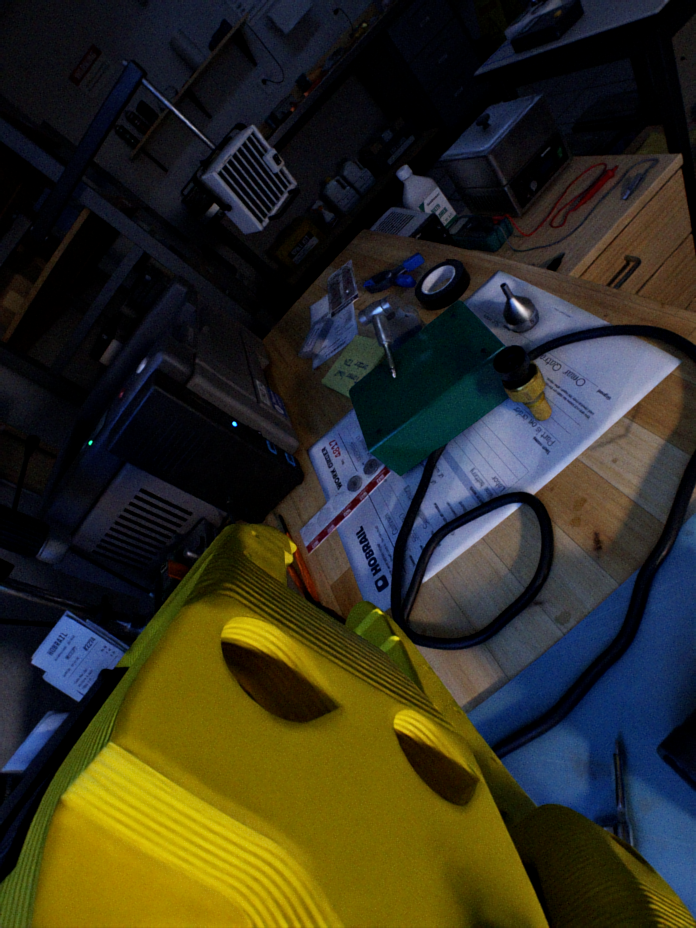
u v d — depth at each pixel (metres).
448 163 0.752
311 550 0.385
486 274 0.400
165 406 0.346
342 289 0.608
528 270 0.361
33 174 1.325
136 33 2.050
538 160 0.684
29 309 0.958
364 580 0.327
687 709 0.155
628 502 0.218
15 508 0.390
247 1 2.132
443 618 0.265
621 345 0.263
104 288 0.945
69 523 0.434
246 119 2.512
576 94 1.855
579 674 0.193
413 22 2.022
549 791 0.175
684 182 0.611
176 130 2.411
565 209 0.671
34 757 0.261
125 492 0.433
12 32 1.851
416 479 0.340
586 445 0.251
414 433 0.314
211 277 1.172
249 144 0.611
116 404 0.390
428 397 0.303
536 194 0.721
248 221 0.667
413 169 2.816
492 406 0.309
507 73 0.681
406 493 0.340
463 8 2.498
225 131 2.512
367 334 0.499
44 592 0.390
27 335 1.073
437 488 0.321
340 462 0.417
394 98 2.544
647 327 0.247
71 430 0.613
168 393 0.341
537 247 0.671
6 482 0.681
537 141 0.665
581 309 0.300
